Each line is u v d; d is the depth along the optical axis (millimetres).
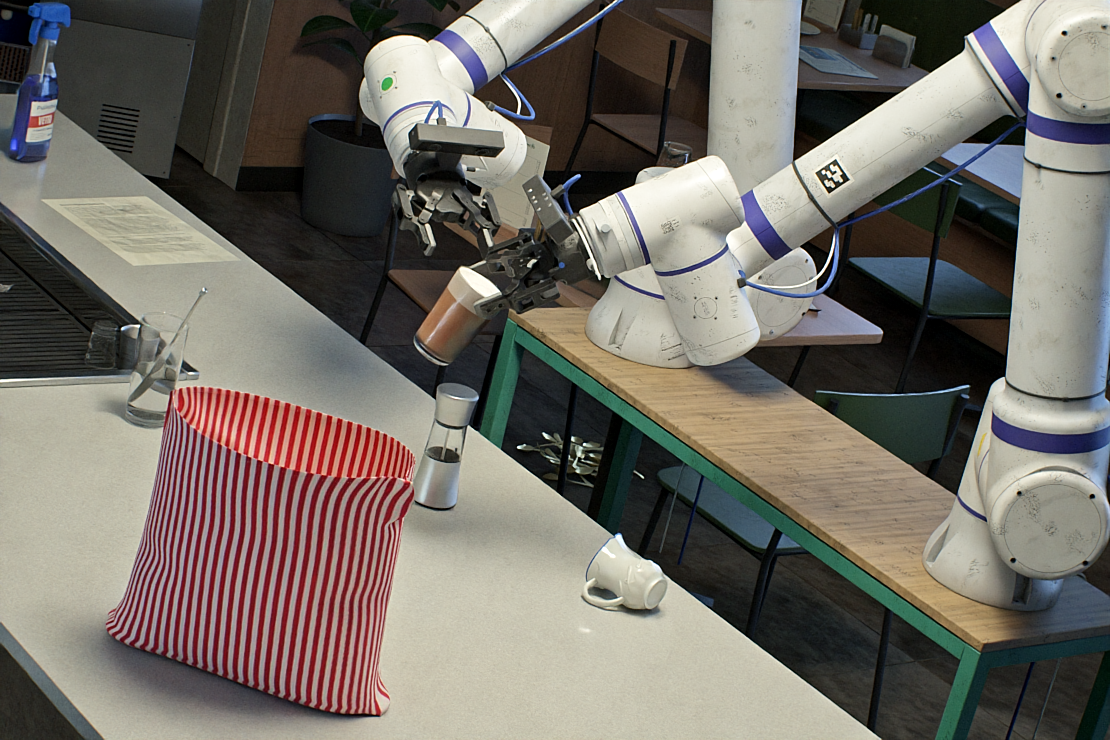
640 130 7911
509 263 3373
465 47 3727
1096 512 3374
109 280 4106
